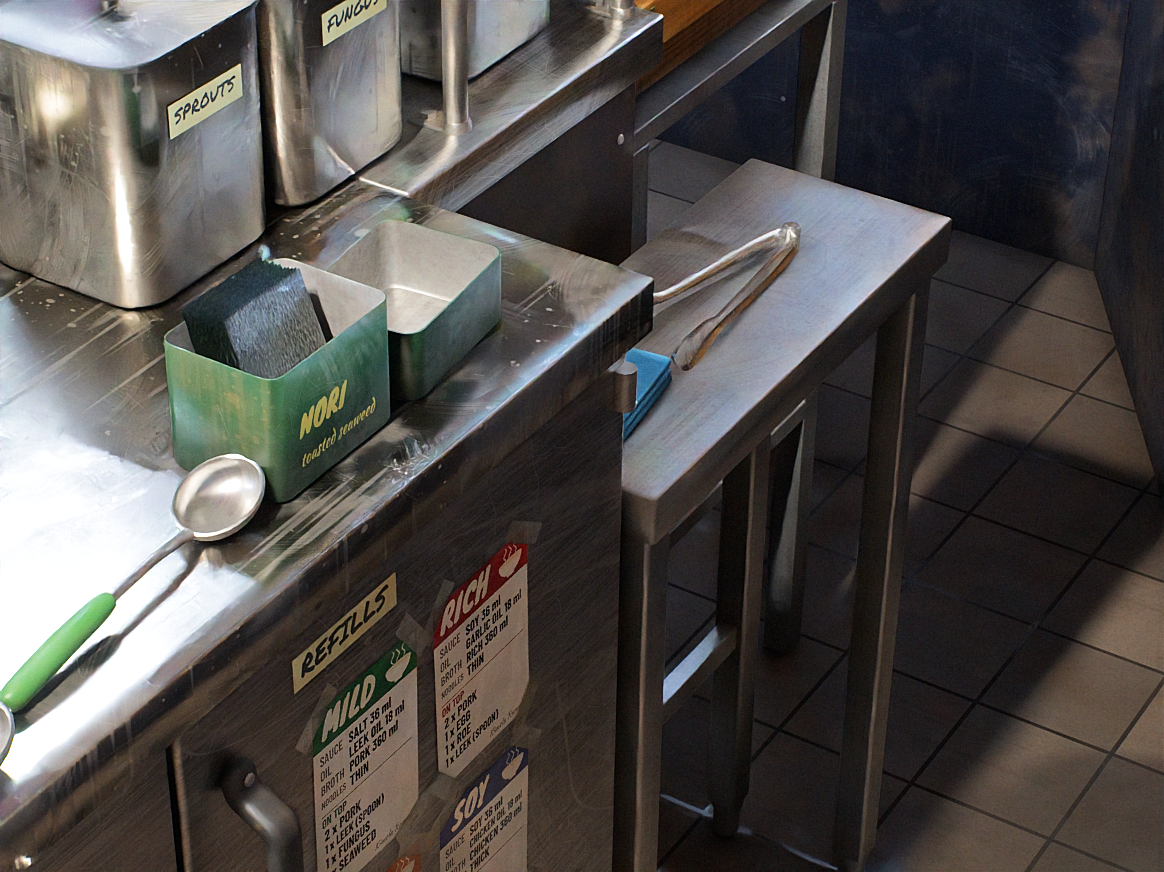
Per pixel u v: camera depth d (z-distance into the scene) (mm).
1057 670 2831
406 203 1804
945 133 3536
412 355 1585
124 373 1627
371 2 1774
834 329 2022
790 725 2752
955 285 3481
